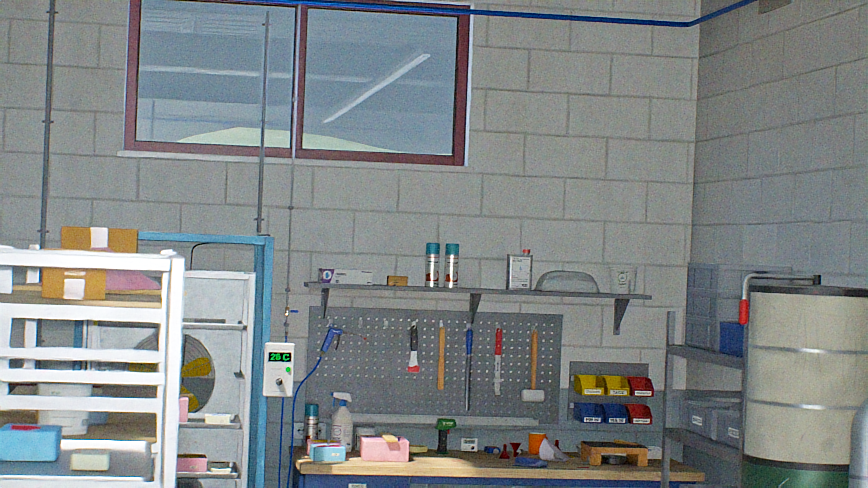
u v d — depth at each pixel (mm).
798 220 7148
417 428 8371
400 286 8113
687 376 8539
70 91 8119
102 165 8142
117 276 4839
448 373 8369
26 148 8090
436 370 8360
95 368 7374
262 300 7997
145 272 7403
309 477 7627
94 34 8135
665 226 8551
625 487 7856
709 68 8388
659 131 8544
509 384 8414
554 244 8467
